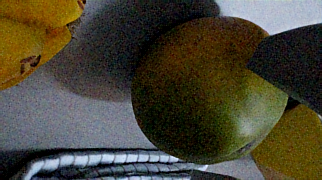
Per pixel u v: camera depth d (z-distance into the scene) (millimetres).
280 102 175
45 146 220
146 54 179
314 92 115
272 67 125
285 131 328
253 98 160
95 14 164
